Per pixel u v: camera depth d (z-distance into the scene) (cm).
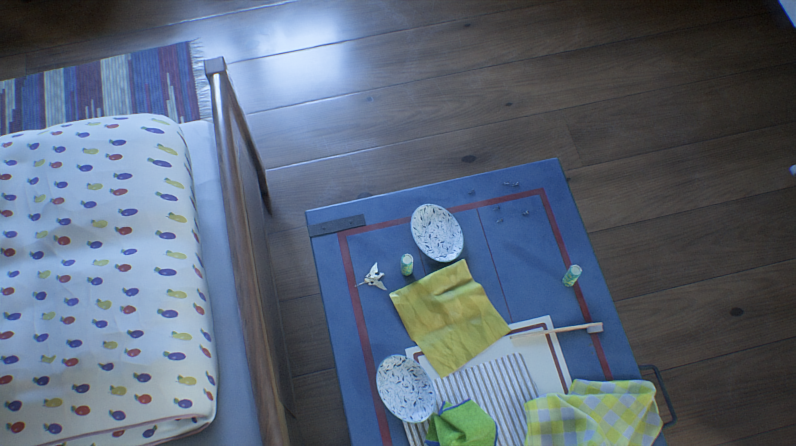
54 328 118.5
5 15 243.5
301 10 243.0
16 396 115.3
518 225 146.7
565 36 237.2
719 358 189.4
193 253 133.7
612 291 197.9
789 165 215.1
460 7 243.0
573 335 136.5
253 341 124.6
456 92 227.6
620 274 200.1
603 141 219.2
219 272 150.3
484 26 239.3
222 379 140.2
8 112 225.3
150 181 132.3
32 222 128.1
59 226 125.9
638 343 191.4
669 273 200.1
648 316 194.7
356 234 146.1
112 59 234.2
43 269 123.5
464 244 144.9
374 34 238.1
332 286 141.4
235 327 145.7
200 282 132.9
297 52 235.1
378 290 140.8
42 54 235.8
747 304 195.9
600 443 122.6
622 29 238.4
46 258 124.9
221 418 136.9
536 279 141.5
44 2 245.8
